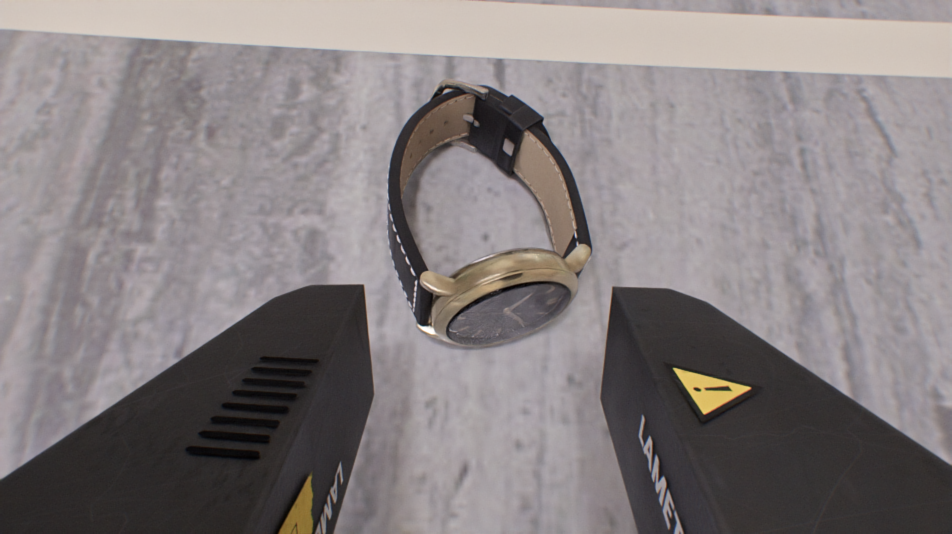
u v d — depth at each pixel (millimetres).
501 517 153
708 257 189
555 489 157
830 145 212
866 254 194
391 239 160
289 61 211
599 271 185
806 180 205
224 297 173
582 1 234
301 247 181
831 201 202
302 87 207
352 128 201
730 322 90
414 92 209
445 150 200
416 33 221
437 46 219
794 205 200
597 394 168
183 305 171
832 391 74
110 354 164
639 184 199
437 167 197
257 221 184
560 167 167
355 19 221
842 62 229
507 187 195
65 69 203
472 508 153
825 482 60
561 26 227
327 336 87
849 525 55
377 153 197
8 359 161
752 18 236
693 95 217
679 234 192
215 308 171
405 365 168
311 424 72
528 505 155
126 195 184
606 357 105
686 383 75
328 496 80
